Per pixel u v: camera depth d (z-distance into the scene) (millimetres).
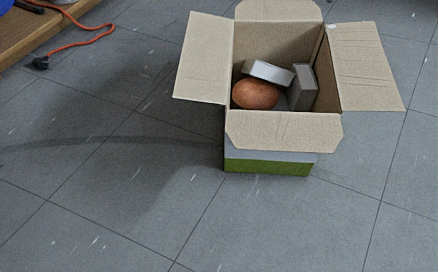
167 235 642
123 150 766
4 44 916
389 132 786
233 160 676
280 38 699
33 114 839
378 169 725
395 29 1024
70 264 614
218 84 550
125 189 704
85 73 930
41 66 924
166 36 1029
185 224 654
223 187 702
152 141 781
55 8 1008
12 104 860
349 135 783
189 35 610
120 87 894
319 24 664
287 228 647
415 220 655
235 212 668
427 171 721
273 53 736
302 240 632
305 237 636
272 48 724
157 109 844
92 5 1121
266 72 682
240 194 692
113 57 971
